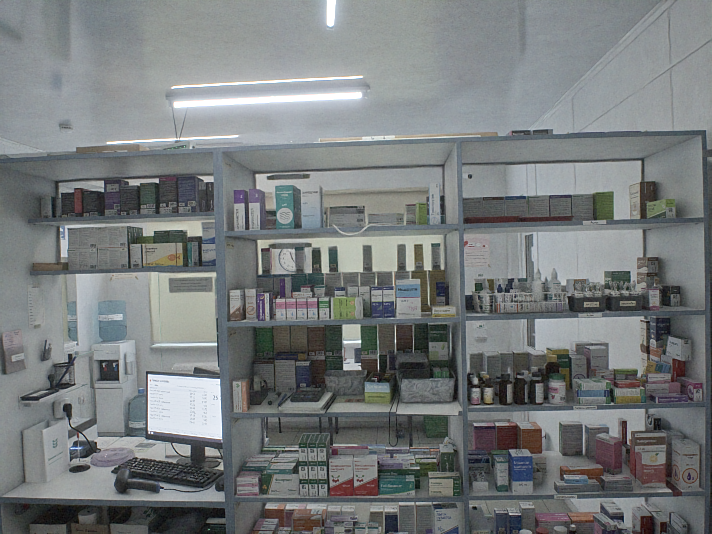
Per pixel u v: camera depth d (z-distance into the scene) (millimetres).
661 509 2054
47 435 2059
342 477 1838
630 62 2562
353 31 2470
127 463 2158
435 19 2364
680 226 1884
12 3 2069
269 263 2204
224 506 1850
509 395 1800
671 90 2189
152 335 5740
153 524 2046
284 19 2324
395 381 2065
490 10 2285
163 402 2223
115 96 3289
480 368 2138
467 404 1833
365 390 1928
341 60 2828
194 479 1991
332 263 2189
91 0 2083
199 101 3333
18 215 2054
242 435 1979
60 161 1889
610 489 1786
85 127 3984
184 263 2105
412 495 1822
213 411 2134
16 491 1947
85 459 2186
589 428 2081
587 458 2092
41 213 2180
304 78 3090
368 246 2179
